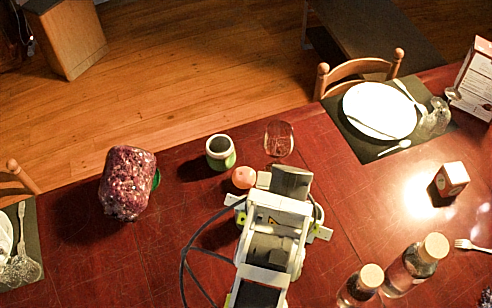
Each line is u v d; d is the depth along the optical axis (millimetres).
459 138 1146
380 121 1168
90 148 2129
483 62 1017
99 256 949
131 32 2804
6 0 2530
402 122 1155
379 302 856
